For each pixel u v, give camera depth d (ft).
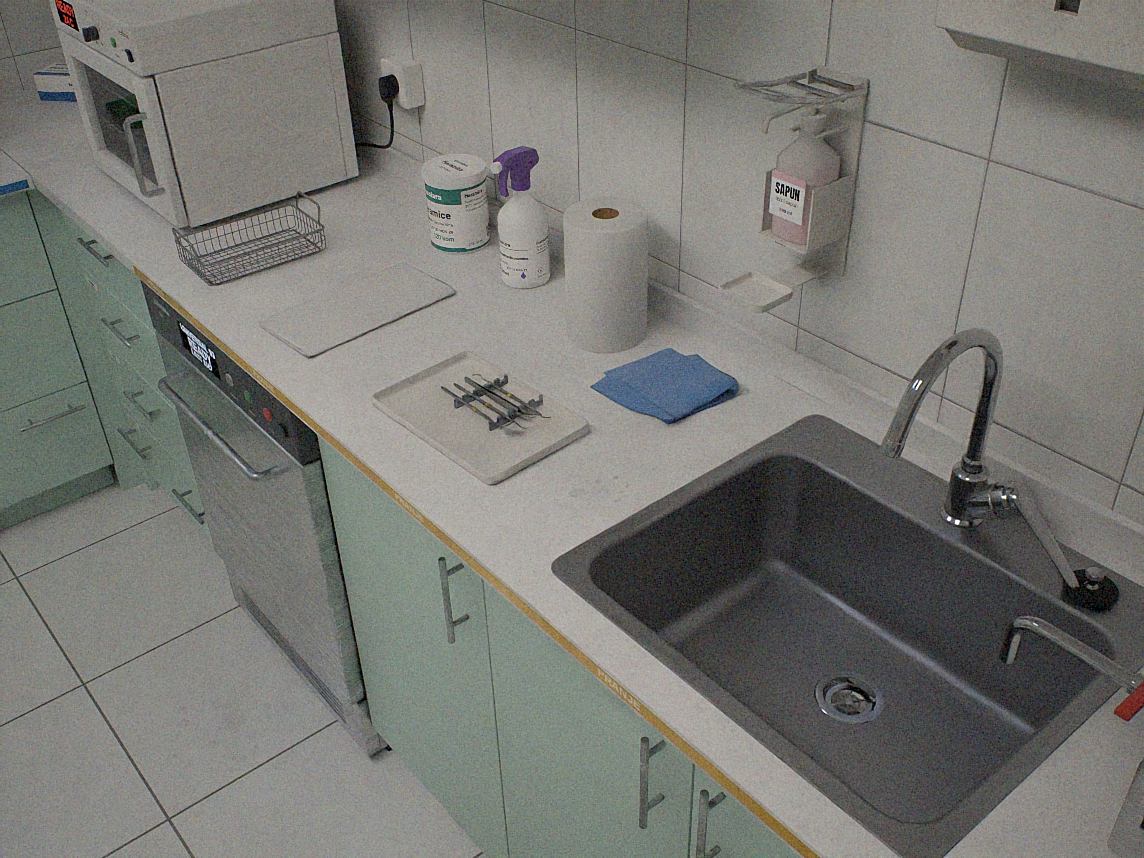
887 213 4.778
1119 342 4.180
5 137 8.719
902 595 4.913
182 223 7.107
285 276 6.676
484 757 5.826
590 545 4.625
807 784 3.650
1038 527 4.321
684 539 4.945
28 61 9.559
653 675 4.049
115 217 7.436
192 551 9.188
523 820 5.738
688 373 5.627
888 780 4.435
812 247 4.836
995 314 4.554
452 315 6.237
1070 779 3.638
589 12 5.748
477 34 6.578
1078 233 4.139
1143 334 4.095
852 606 5.160
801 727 4.662
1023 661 4.517
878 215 4.819
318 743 7.552
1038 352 4.467
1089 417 4.402
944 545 4.623
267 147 7.245
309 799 7.189
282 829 7.013
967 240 4.521
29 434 9.047
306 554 6.500
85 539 9.350
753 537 5.306
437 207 6.693
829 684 4.865
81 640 8.398
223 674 8.082
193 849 6.914
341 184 7.782
